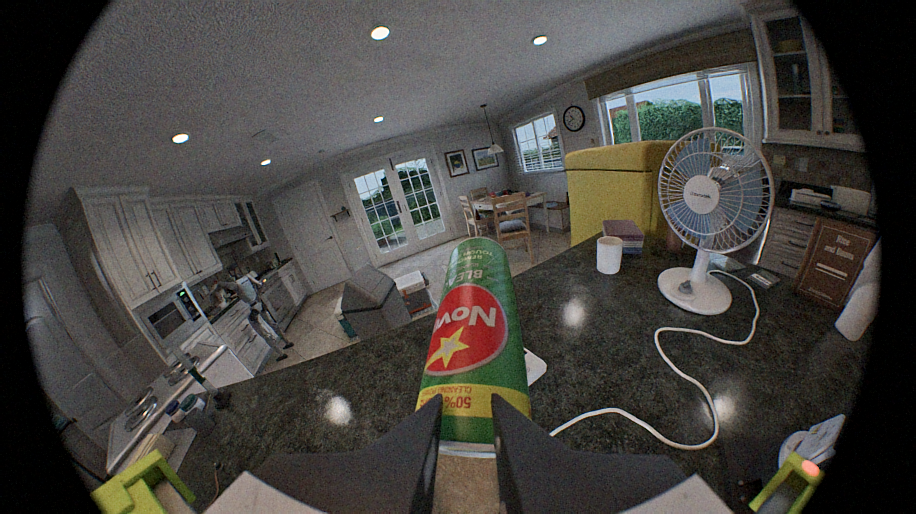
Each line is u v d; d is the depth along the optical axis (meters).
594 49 1.150
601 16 0.680
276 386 0.412
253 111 0.941
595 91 1.750
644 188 0.624
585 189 1.128
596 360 0.302
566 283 0.546
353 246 3.762
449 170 3.957
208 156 1.022
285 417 0.316
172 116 0.420
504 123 3.803
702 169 0.198
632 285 0.432
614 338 0.325
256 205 2.836
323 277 3.730
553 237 3.103
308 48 0.682
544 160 3.209
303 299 3.465
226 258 2.120
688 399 0.155
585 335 0.363
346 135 2.415
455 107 2.645
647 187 0.615
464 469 0.206
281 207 3.049
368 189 3.577
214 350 0.671
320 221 3.421
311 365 0.483
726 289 0.242
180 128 0.540
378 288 1.404
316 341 2.107
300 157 2.410
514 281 0.642
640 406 0.193
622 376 0.251
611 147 0.769
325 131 1.988
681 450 0.107
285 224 3.165
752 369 0.107
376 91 1.553
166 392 0.347
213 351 0.663
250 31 0.362
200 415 0.233
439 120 3.128
